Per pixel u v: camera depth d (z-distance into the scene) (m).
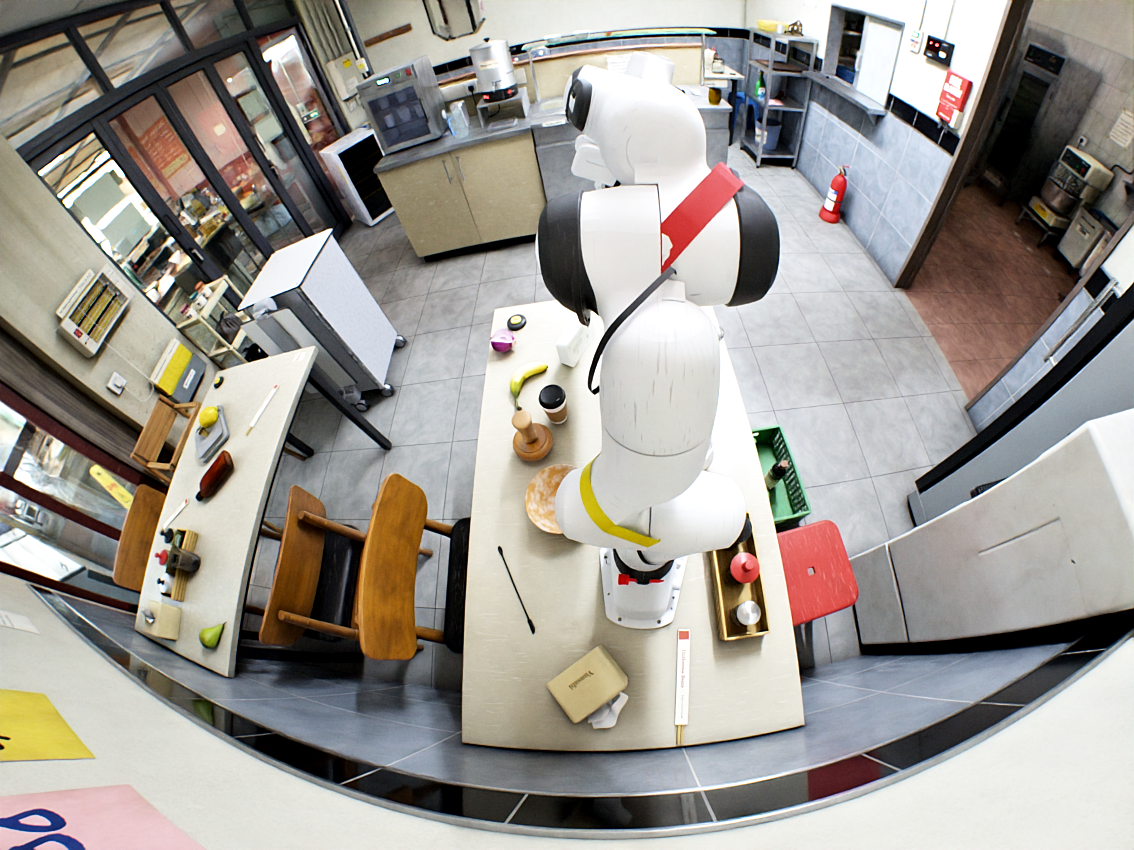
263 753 0.353
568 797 0.395
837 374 1.754
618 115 0.266
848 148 2.081
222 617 0.798
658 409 0.286
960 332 1.758
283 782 0.304
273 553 1.681
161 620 0.724
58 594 0.667
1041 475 0.446
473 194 2.265
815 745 0.440
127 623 0.826
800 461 1.562
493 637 0.732
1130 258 0.453
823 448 1.572
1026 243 2.136
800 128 2.551
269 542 1.718
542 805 0.369
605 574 0.764
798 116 2.577
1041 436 0.653
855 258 2.187
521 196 2.304
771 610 0.677
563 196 0.297
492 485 0.917
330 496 1.817
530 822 0.320
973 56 0.798
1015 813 0.101
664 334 0.264
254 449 1.104
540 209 2.395
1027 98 1.626
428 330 2.341
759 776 0.384
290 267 1.469
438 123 2.023
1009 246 2.129
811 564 0.954
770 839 0.232
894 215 1.832
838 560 0.941
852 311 1.951
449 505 1.705
